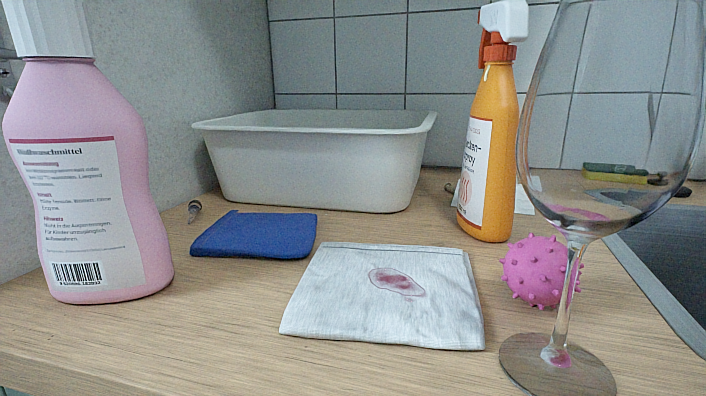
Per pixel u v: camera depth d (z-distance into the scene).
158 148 0.549
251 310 0.323
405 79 0.766
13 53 0.343
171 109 0.567
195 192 0.632
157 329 0.301
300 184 0.548
